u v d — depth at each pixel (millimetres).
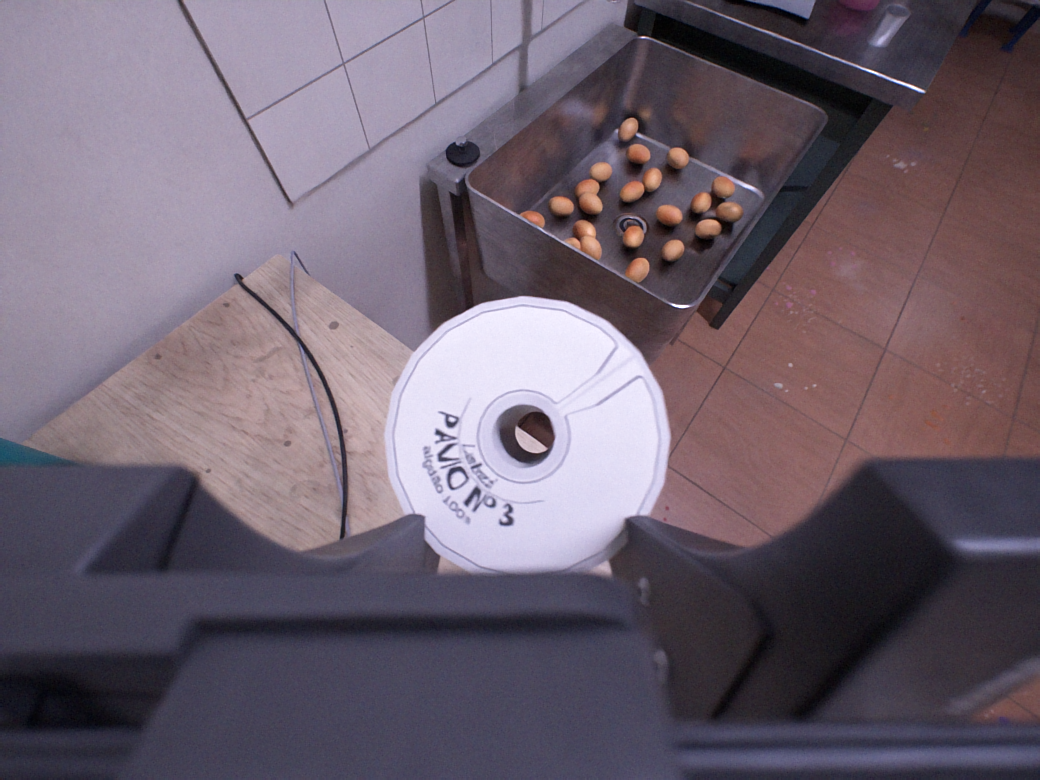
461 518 122
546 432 1463
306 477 478
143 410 506
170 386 521
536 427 1470
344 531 451
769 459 1446
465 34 701
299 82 536
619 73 1003
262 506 463
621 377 122
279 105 532
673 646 88
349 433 502
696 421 1498
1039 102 2412
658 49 977
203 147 497
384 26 584
